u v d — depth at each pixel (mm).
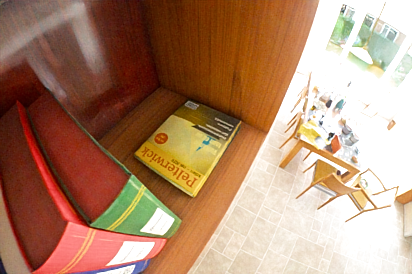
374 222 1629
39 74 254
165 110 599
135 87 566
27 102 250
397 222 1506
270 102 442
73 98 367
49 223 78
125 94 539
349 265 1337
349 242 1542
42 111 177
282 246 1667
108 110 501
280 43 311
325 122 1920
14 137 124
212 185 429
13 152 111
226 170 456
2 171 96
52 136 148
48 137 147
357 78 3079
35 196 88
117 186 119
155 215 193
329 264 1418
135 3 383
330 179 1410
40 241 68
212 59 447
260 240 1740
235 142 513
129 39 441
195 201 402
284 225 1833
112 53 415
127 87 533
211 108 557
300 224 1818
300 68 3969
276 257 1589
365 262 1292
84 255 93
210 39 401
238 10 304
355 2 1978
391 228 1481
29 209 80
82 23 289
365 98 3226
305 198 2036
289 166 2362
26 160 107
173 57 522
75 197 110
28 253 60
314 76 2622
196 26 391
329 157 1679
